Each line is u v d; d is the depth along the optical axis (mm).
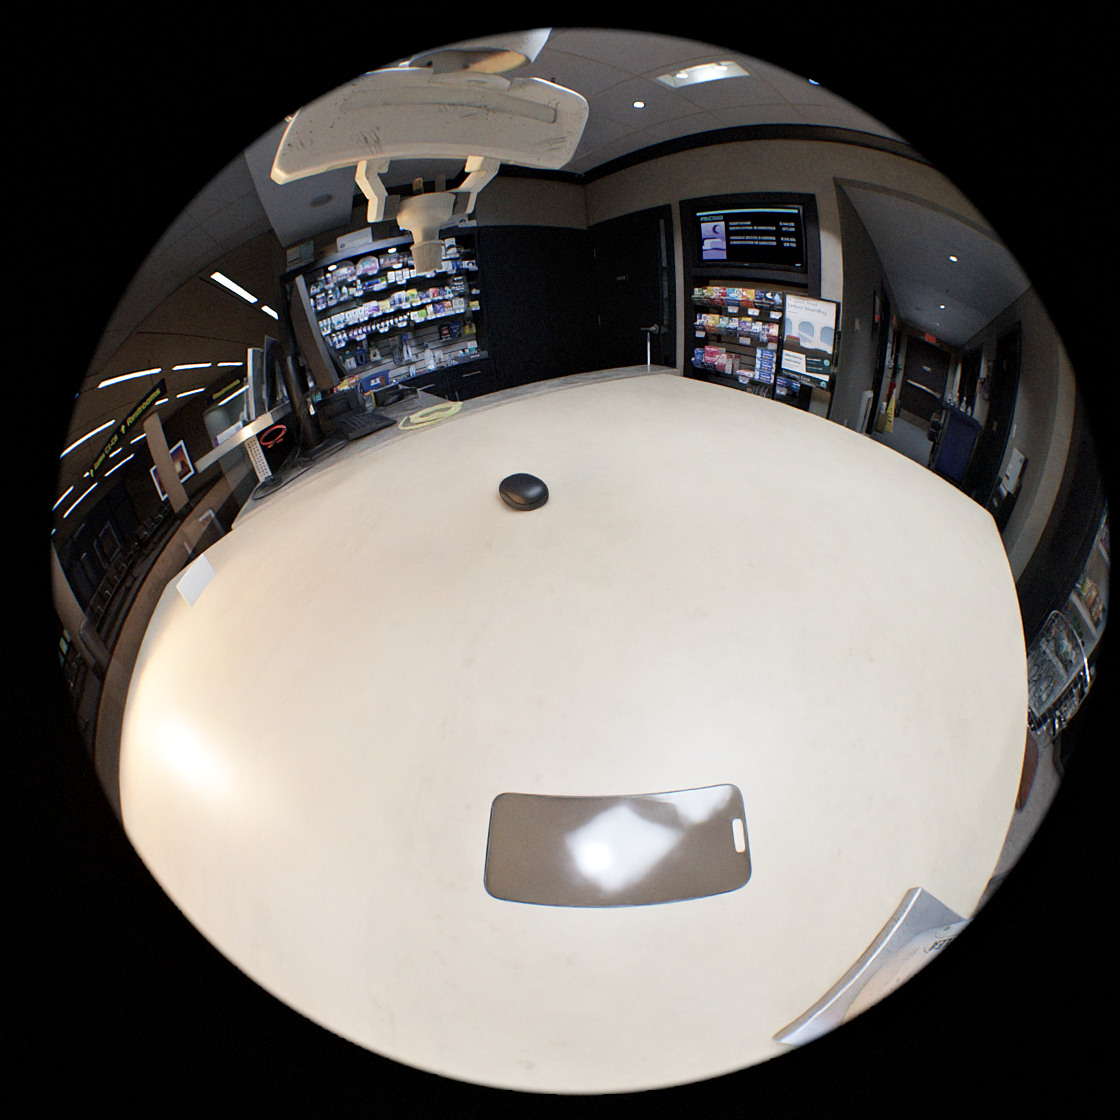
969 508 347
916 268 972
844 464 459
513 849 130
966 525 305
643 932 88
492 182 1423
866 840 92
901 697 156
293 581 316
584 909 102
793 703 179
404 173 980
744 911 86
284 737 166
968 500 372
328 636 249
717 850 119
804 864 97
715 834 127
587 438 551
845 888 73
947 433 1840
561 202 1842
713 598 259
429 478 486
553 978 66
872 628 210
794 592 253
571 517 363
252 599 294
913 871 53
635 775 161
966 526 303
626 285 2265
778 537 312
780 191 827
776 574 272
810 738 158
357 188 896
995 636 149
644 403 724
